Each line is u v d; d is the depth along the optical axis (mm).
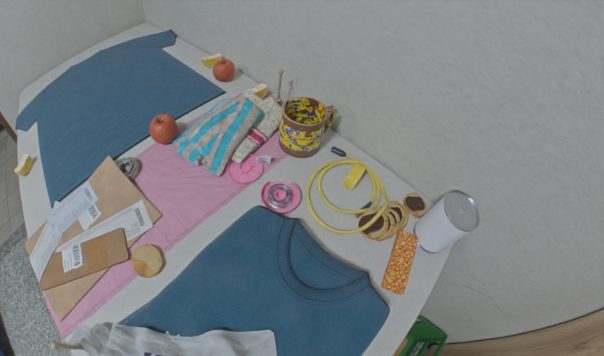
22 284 759
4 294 665
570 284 283
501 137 316
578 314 268
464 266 524
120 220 384
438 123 395
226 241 359
